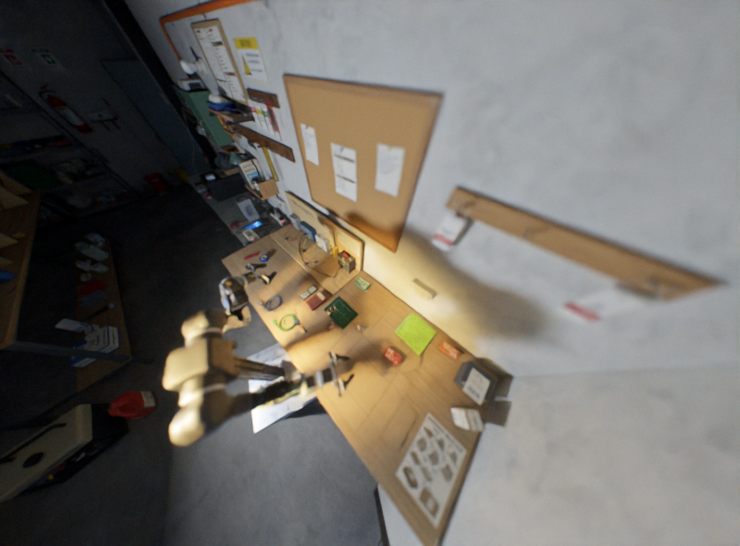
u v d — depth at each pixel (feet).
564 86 0.900
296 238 4.501
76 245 6.954
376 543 3.302
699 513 0.843
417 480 2.012
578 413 1.533
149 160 10.675
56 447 3.405
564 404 1.678
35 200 5.641
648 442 1.111
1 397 4.656
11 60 6.822
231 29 2.372
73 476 3.804
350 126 1.910
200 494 3.657
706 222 0.848
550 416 1.713
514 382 2.404
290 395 1.992
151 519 3.461
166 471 3.853
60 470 3.655
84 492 3.668
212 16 2.488
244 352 5.361
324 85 1.821
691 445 0.979
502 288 1.809
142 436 4.198
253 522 3.443
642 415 1.209
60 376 4.956
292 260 4.086
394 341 2.956
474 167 1.371
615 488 1.100
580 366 1.714
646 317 1.188
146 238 8.536
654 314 1.153
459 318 2.575
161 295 6.581
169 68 5.190
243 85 2.941
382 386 2.563
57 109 7.734
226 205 6.067
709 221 0.842
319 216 3.617
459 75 1.137
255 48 2.254
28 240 4.486
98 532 3.367
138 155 10.275
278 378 3.435
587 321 1.331
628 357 1.393
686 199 0.850
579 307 1.314
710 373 1.086
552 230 1.218
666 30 0.680
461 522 1.758
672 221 0.910
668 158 0.822
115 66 6.816
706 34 0.642
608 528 1.027
